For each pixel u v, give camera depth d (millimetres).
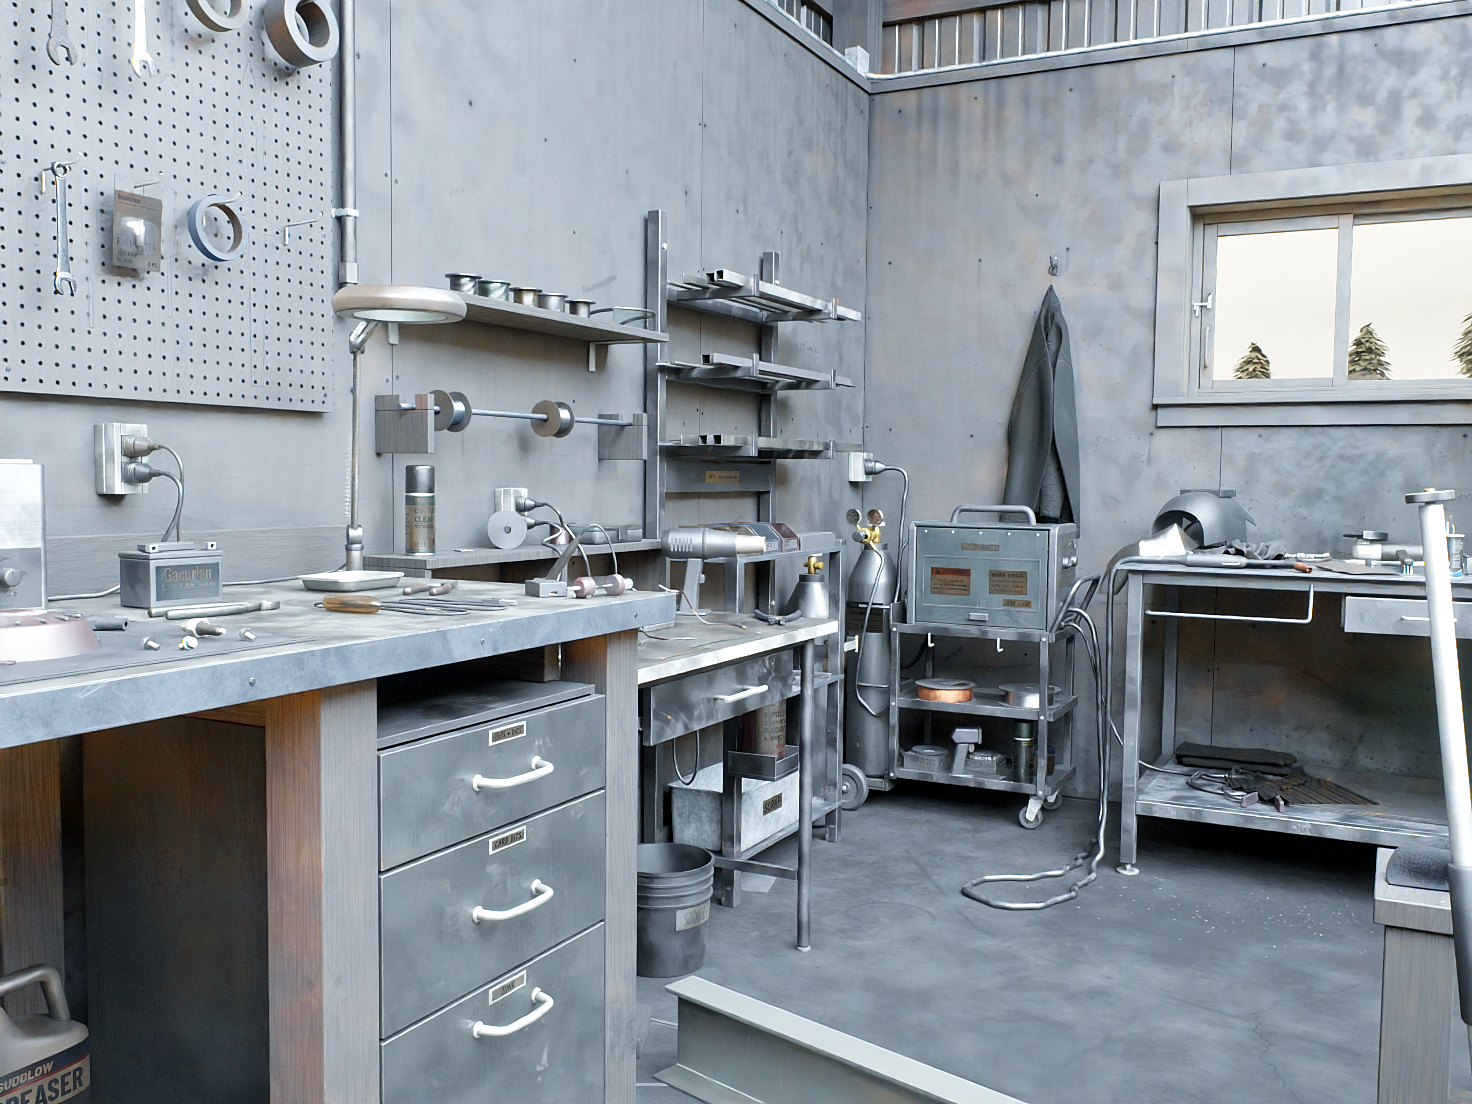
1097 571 4286
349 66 2295
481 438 2715
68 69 1825
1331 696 3980
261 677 1286
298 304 2219
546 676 1956
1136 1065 2387
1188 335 4184
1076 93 4239
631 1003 2042
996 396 4412
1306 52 3922
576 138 2982
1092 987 2751
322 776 1433
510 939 1754
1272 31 3951
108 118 1883
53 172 1768
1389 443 3872
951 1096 1926
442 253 2584
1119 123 4182
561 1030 1872
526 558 2590
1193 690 4166
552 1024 1851
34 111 1782
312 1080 1461
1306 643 4005
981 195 4400
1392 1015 1823
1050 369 4186
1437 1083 1801
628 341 3018
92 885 1763
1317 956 2945
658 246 3233
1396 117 3821
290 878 1461
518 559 2566
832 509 4413
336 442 2346
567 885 1871
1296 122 3944
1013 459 4300
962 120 4417
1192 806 3467
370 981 1512
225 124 2069
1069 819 4108
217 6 2047
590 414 3076
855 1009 2625
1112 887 3427
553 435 2834
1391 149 3831
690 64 3436
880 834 3912
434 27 2538
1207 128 4061
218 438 2112
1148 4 4302
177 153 1991
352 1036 1489
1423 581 3150
